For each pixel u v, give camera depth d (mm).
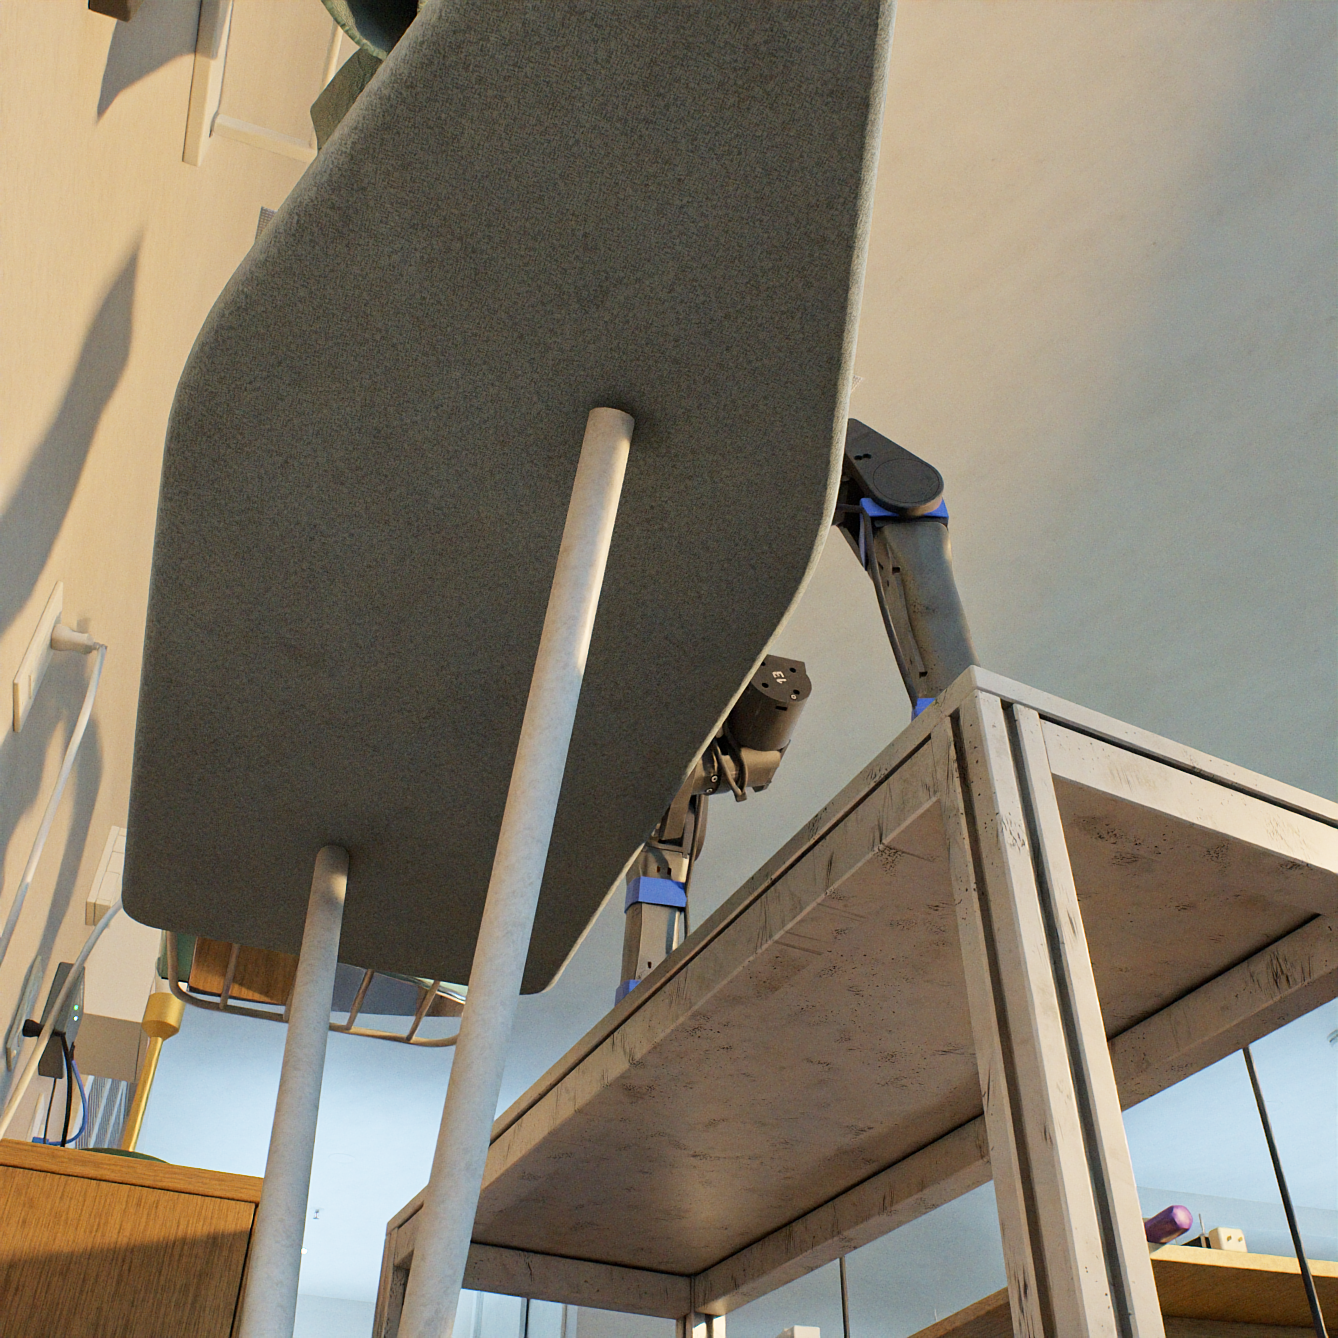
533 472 645
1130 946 846
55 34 717
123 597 1498
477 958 552
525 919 555
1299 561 3011
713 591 709
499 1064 543
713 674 760
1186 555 2997
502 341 587
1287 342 2555
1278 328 2531
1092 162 2274
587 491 595
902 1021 924
